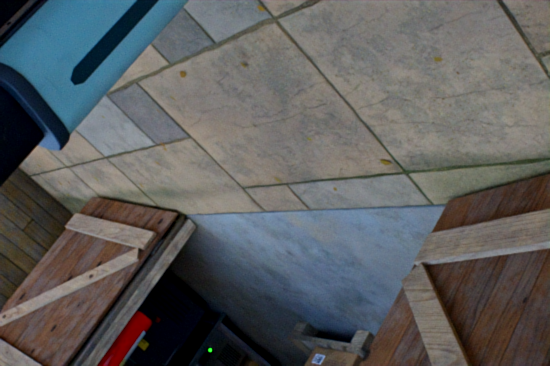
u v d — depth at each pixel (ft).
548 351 3.985
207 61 6.902
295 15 5.563
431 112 5.604
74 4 2.148
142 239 10.869
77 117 2.210
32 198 14.838
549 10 4.174
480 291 4.956
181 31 6.724
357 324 10.704
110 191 12.352
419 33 4.961
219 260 12.010
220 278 12.878
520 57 4.609
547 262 4.555
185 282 14.603
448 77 5.162
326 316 11.226
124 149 10.236
